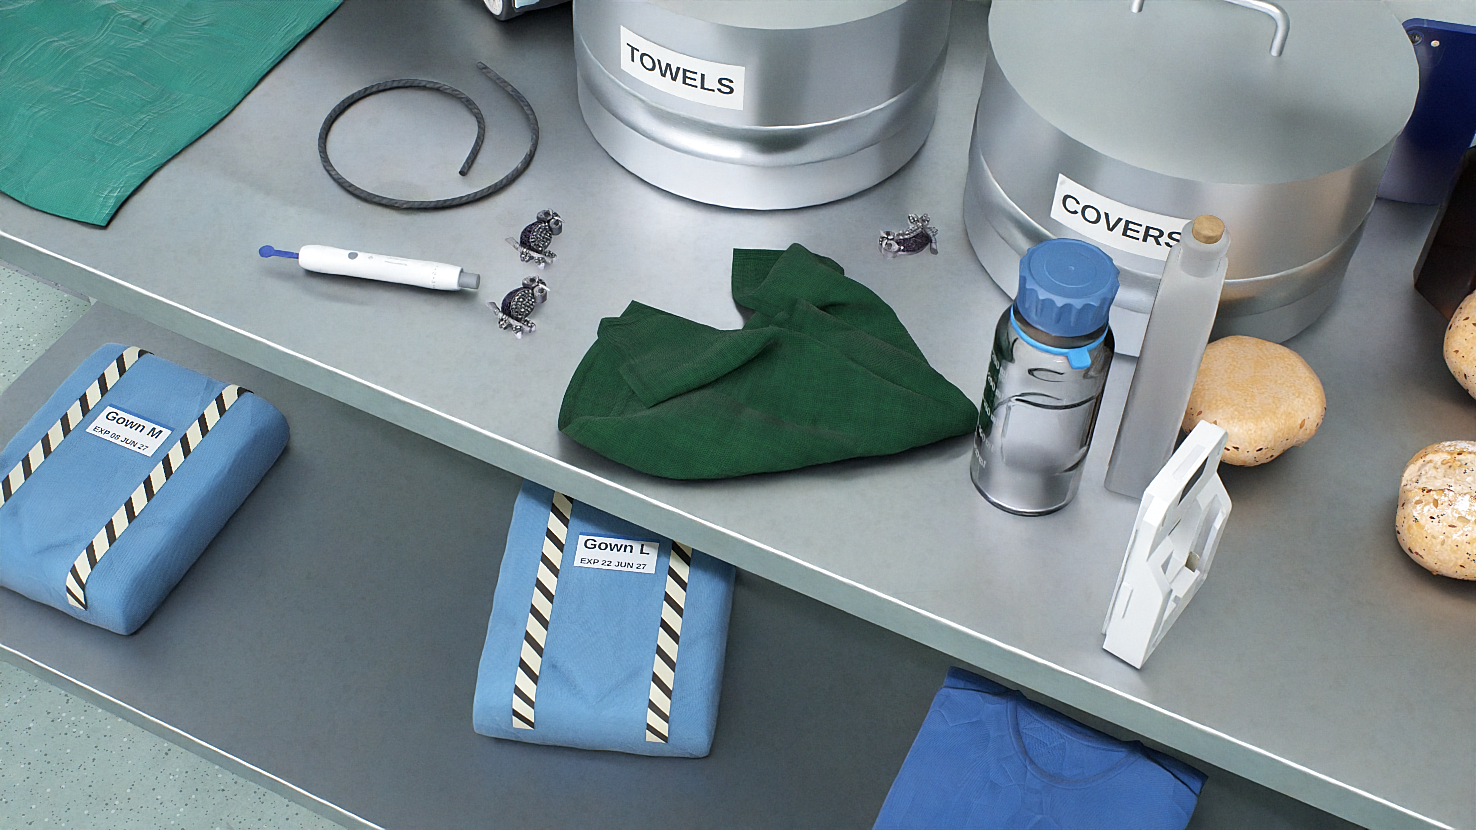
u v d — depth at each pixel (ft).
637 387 3.821
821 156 4.144
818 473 3.759
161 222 4.161
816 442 3.732
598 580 5.759
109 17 4.594
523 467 3.818
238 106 4.428
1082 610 3.562
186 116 4.383
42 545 5.777
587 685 5.506
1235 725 3.407
